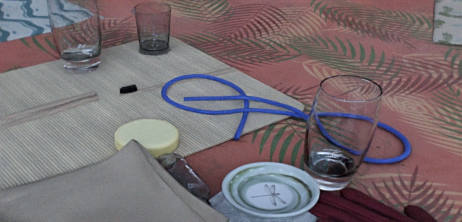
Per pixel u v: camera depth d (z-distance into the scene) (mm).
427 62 911
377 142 701
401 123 743
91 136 683
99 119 718
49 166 628
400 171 650
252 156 666
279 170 613
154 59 876
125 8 1077
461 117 762
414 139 710
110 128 700
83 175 607
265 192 589
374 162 658
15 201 565
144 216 560
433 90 827
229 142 690
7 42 923
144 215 561
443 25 1051
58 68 838
